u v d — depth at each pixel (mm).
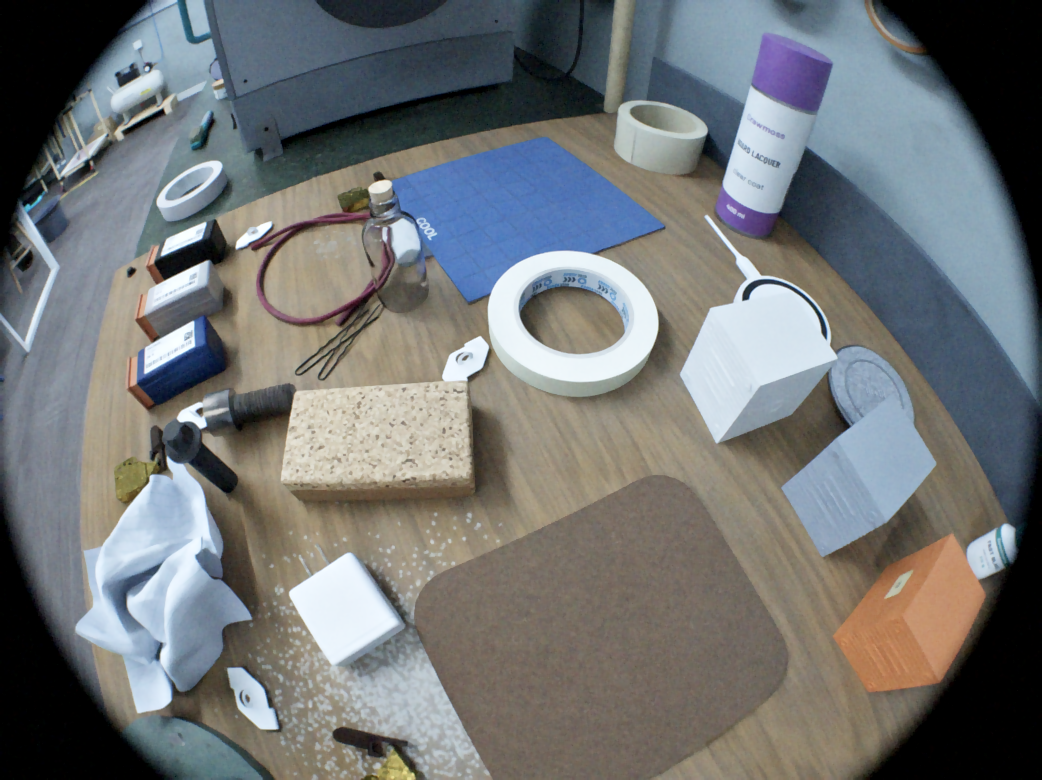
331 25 441
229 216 430
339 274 368
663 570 237
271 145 539
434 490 252
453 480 244
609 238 388
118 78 2391
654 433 289
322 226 407
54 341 1386
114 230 1838
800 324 253
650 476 269
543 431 289
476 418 294
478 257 372
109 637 160
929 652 136
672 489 264
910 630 146
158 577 184
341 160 517
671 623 220
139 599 170
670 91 493
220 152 575
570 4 637
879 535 241
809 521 244
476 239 385
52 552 881
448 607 226
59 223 1894
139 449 273
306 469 241
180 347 283
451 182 437
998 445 237
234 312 347
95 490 250
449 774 176
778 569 236
